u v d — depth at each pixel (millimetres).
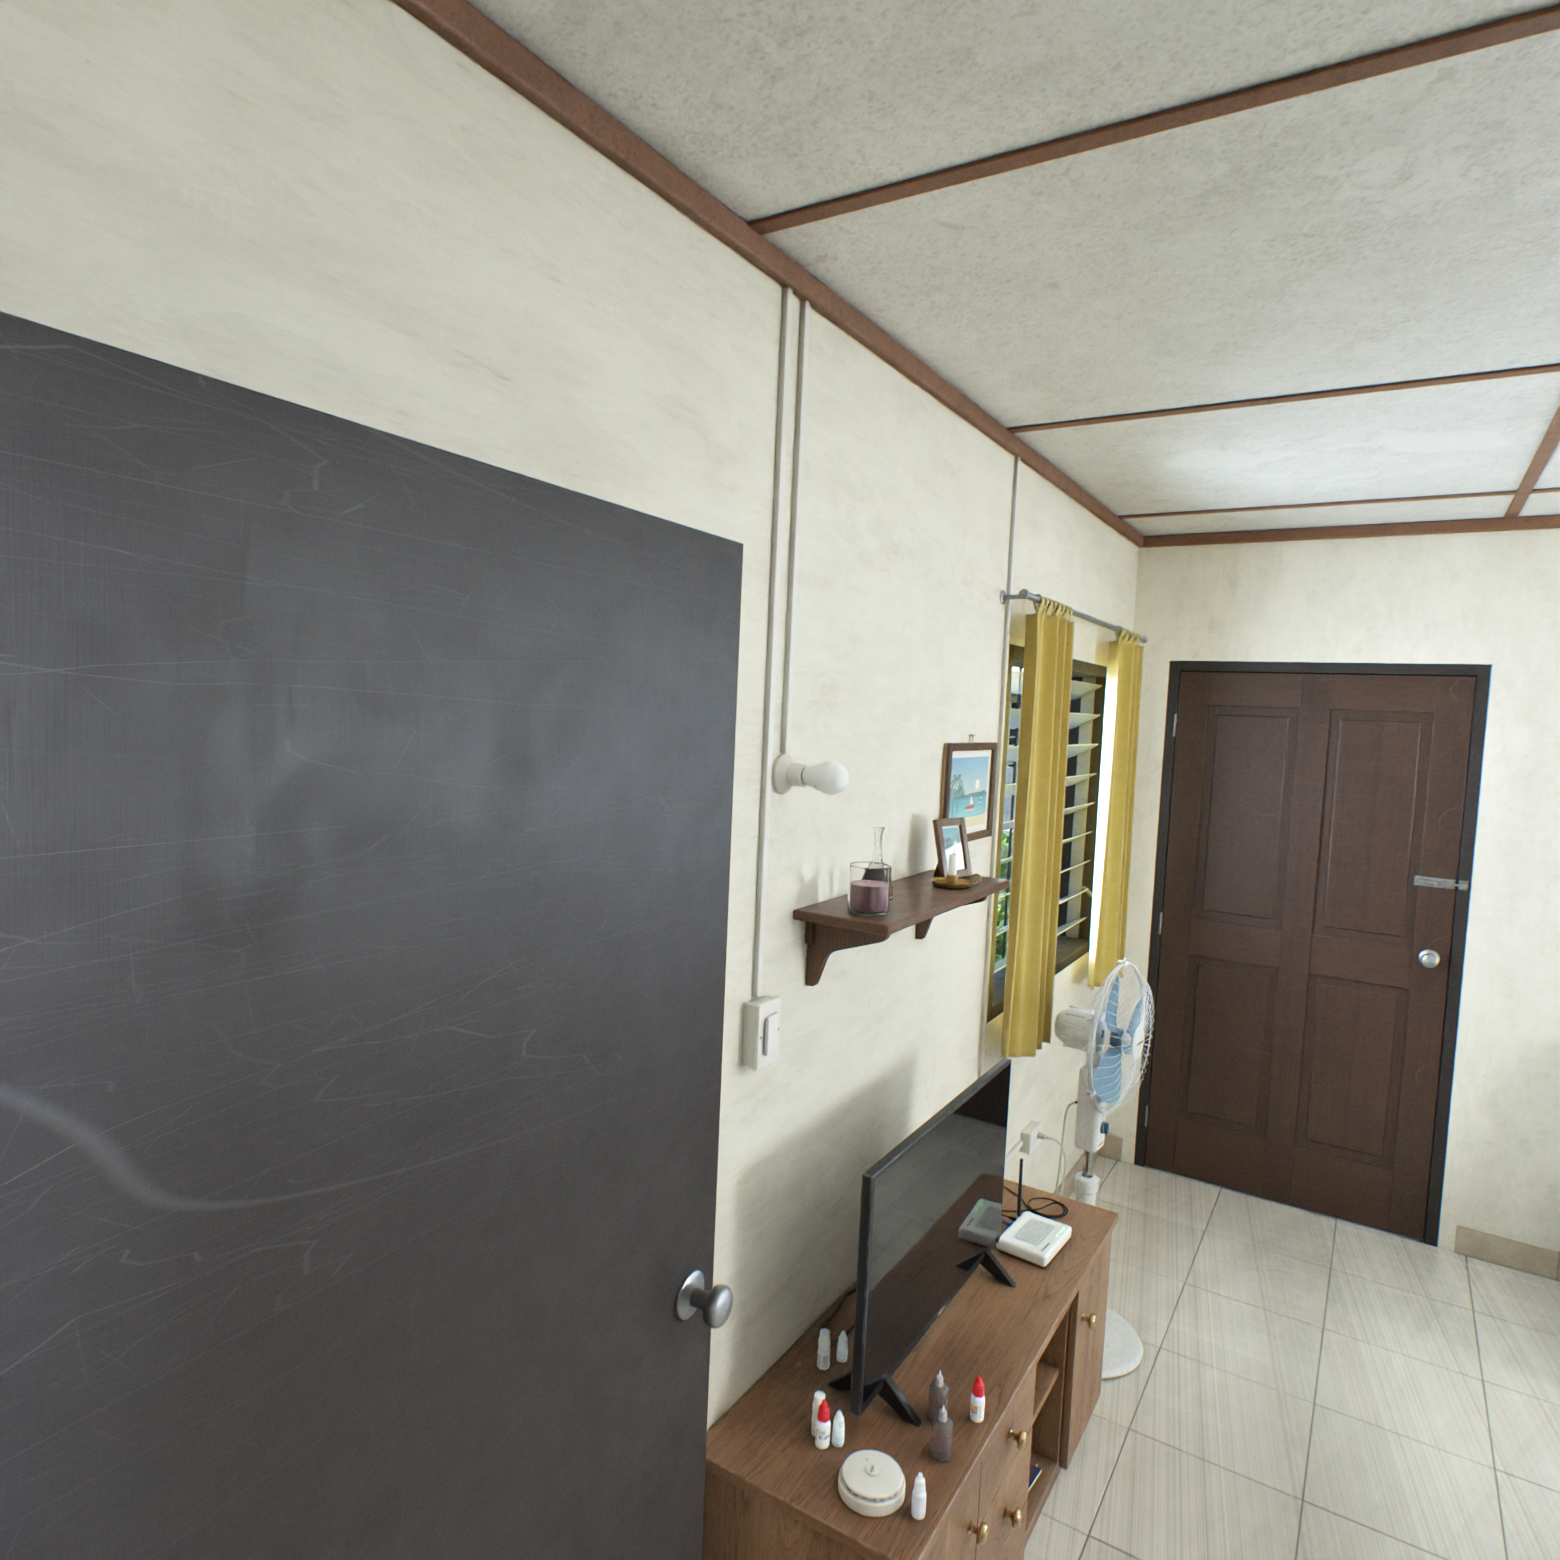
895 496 2101
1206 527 3756
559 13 1093
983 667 2619
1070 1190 3809
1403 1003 3590
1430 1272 3381
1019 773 2774
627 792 1133
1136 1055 2782
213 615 708
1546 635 3323
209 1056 729
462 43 1083
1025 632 2761
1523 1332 3062
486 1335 1000
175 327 871
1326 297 1722
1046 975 2956
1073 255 1608
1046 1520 2262
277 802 761
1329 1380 2794
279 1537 810
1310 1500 2355
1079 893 3709
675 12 1084
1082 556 3332
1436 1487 2414
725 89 1215
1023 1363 1954
